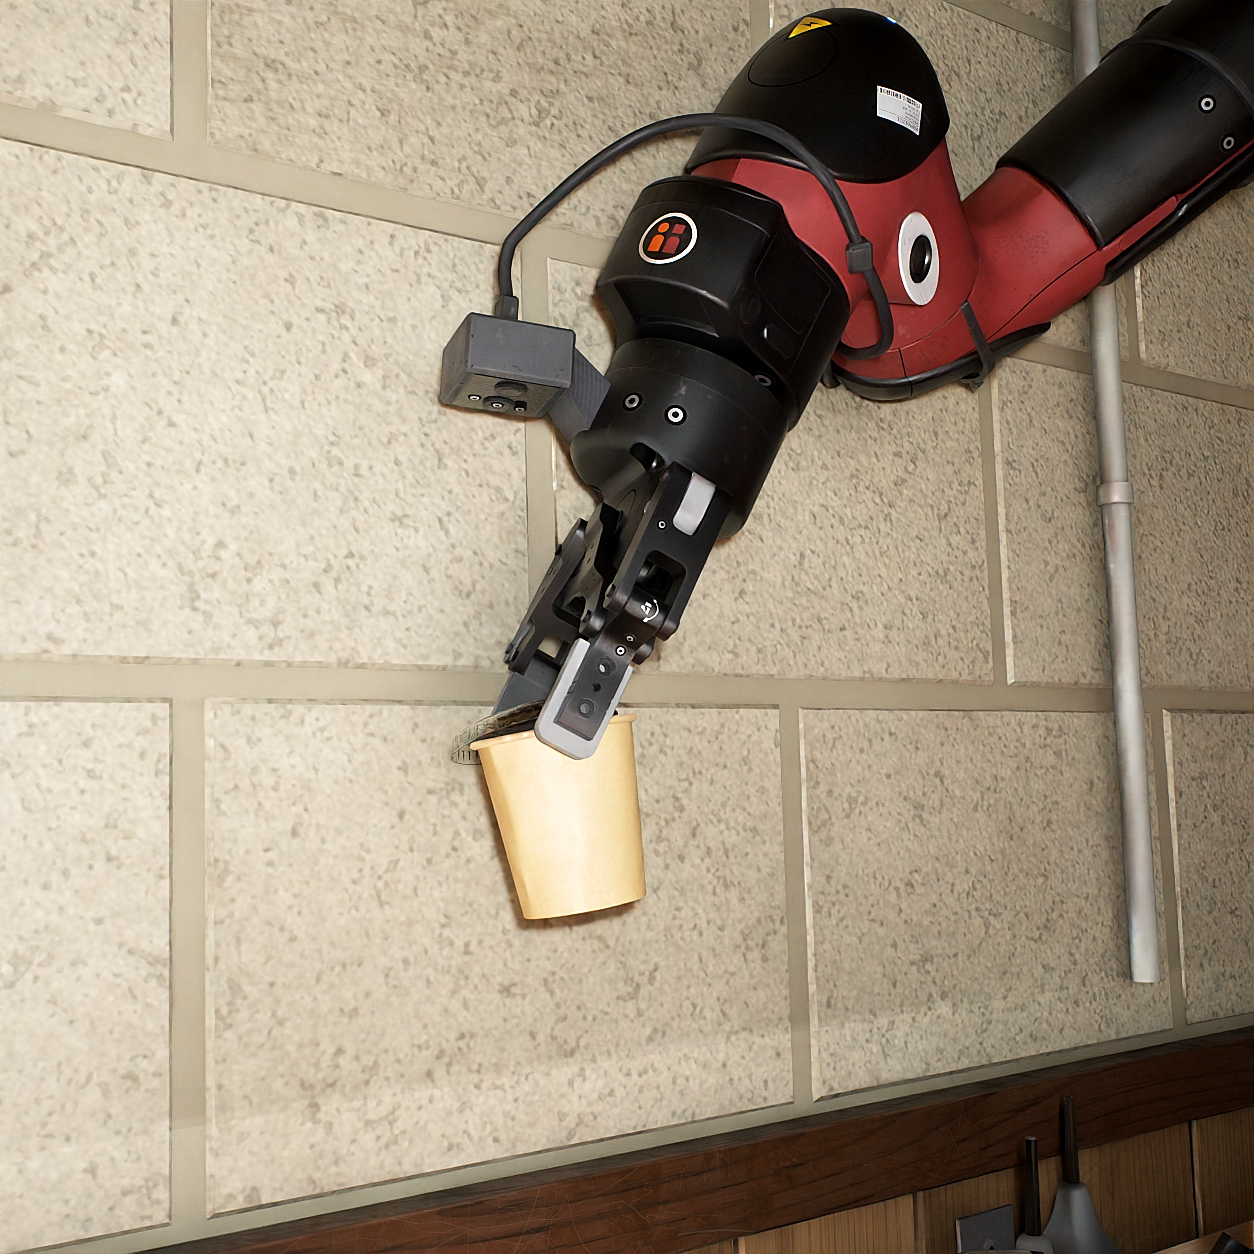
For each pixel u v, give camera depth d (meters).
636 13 0.744
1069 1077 0.825
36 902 0.538
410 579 0.639
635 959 0.687
